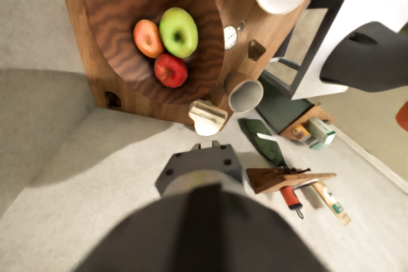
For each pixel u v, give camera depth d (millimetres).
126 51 223
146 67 263
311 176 388
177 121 442
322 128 678
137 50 238
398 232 711
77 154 235
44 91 180
